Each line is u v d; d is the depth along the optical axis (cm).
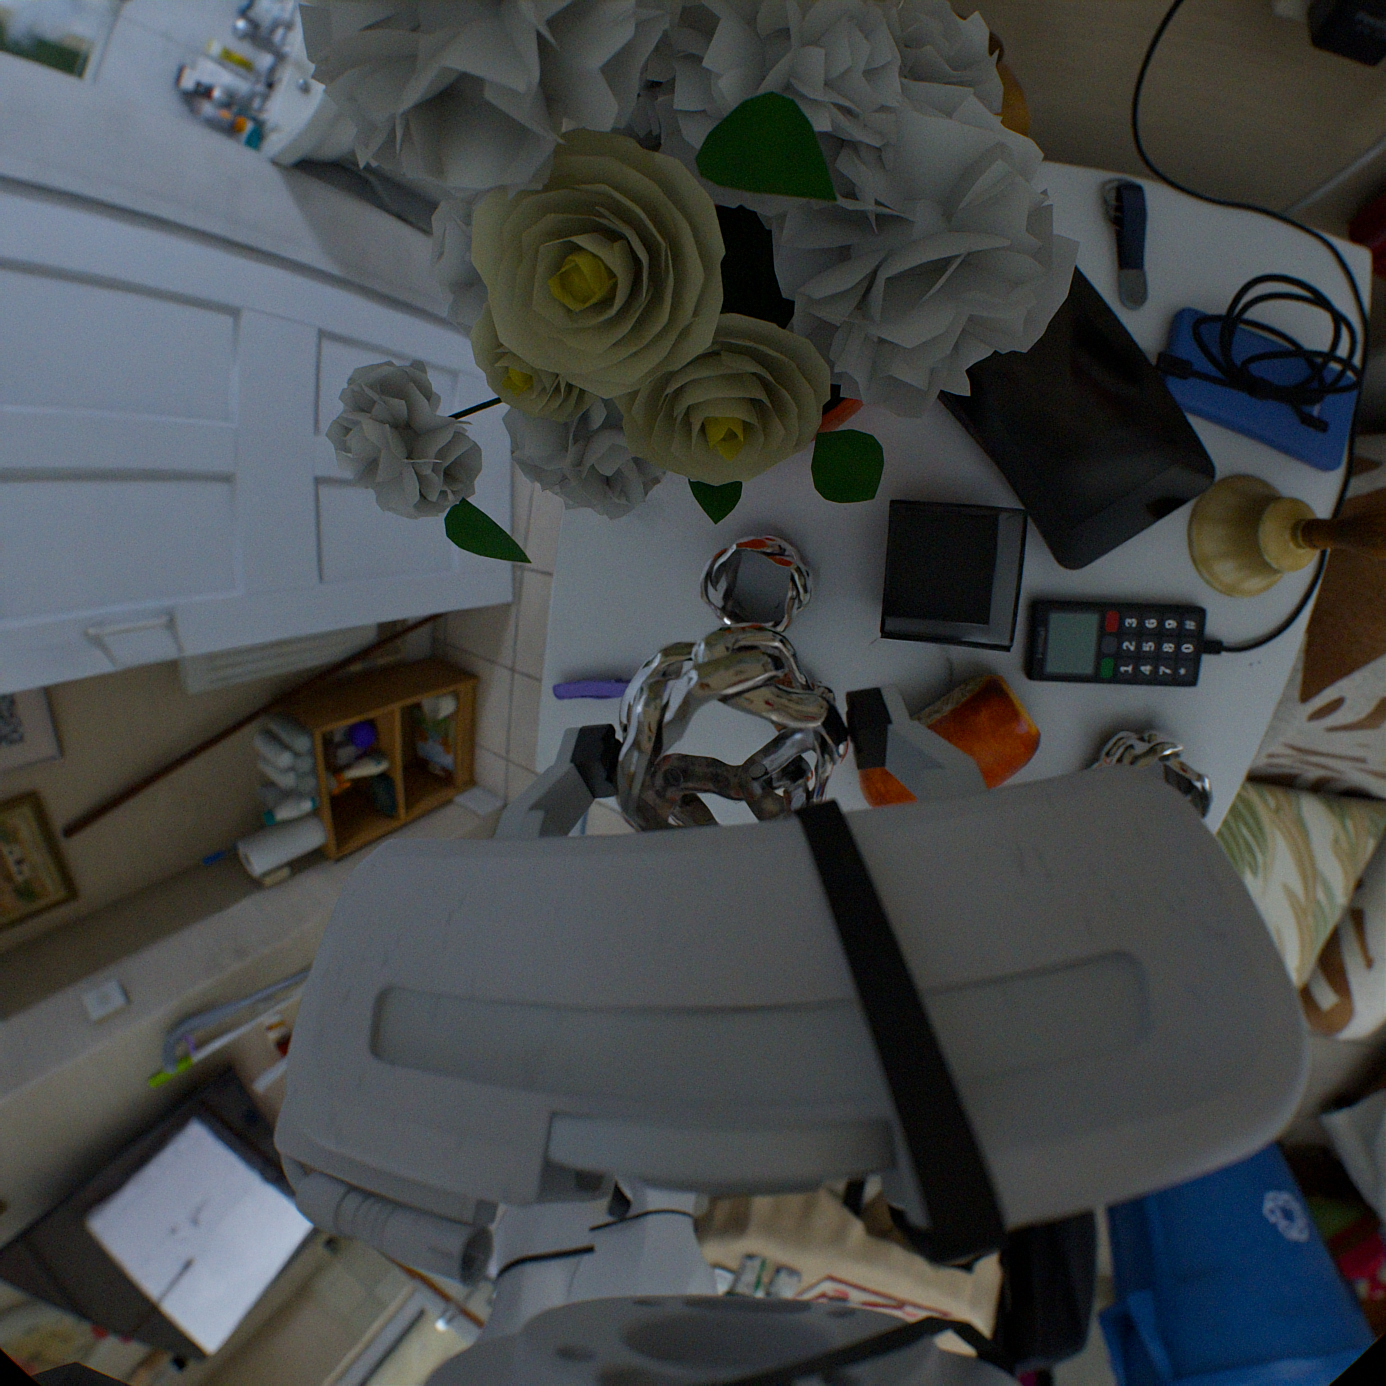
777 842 9.7
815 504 35.2
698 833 10.4
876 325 13.5
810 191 9.0
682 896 9.2
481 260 13.2
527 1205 5.4
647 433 18.5
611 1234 34.7
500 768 179.1
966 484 30.7
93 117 35.1
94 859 84.1
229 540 79.7
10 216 31.2
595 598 44.3
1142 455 23.5
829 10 7.3
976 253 12.5
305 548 94.3
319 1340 88.7
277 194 69.3
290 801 117.2
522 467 22.2
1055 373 24.7
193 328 64.2
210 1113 73.9
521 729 170.4
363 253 92.1
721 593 37.6
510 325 14.3
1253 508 20.3
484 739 179.6
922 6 10.1
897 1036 5.8
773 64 9.0
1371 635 22.6
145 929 86.5
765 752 19.2
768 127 8.6
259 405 79.1
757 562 37.8
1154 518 23.9
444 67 6.5
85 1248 37.8
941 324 12.7
